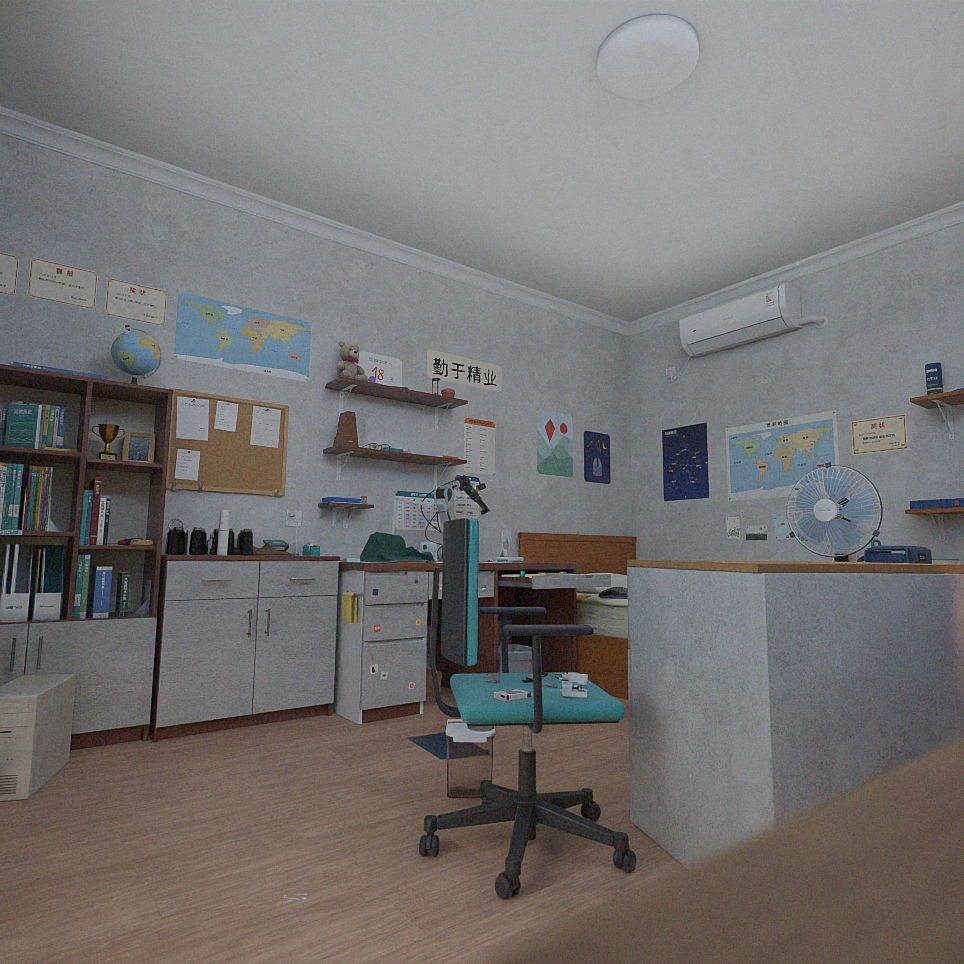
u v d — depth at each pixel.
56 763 2.275
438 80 2.588
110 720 2.581
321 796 2.085
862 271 3.878
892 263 3.746
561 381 4.809
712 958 0.077
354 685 3.027
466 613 1.593
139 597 2.961
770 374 4.300
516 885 1.476
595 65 2.501
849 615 1.438
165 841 1.751
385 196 3.434
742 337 4.357
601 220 3.658
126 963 1.232
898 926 0.084
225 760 2.434
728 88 2.616
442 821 1.700
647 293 4.669
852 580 1.451
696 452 4.715
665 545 4.871
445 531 1.759
